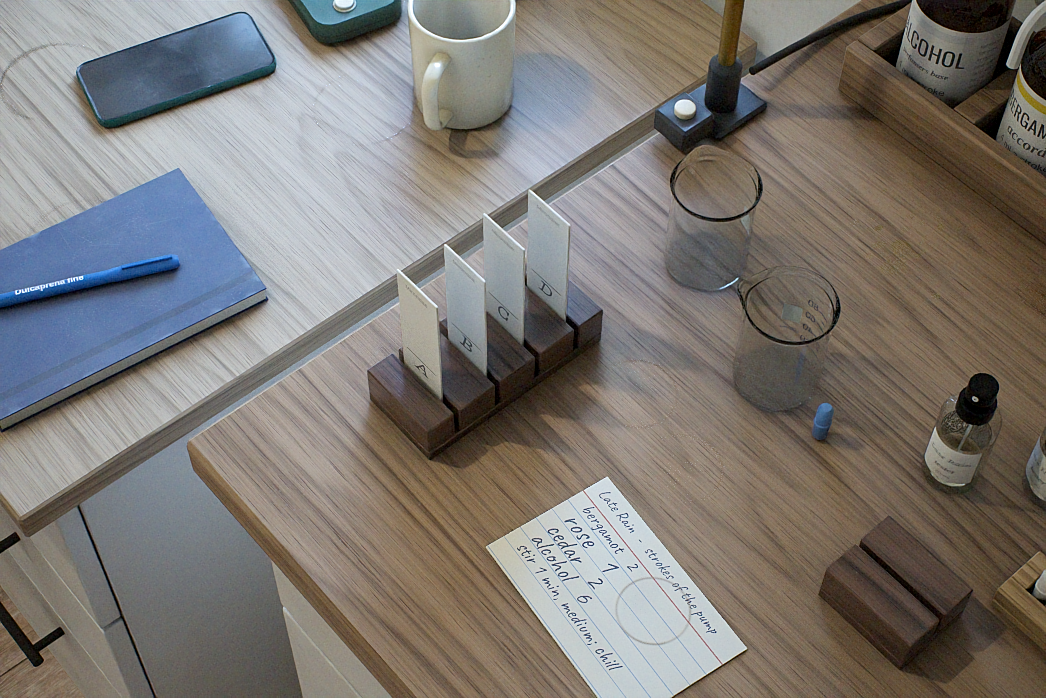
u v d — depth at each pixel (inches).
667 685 34.86
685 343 40.03
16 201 50.80
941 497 37.59
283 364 48.14
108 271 48.05
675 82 53.86
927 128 42.91
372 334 40.13
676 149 43.65
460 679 34.97
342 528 37.05
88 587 49.74
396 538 36.91
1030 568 35.79
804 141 43.85
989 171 41.94
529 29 55.23
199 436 38.42
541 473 37.90
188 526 51.20
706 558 36.66
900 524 37.18
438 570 36.46
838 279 41.19
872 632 35.13
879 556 35.40
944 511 37.38
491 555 36.66
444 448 38.16
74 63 54.23
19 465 45.34
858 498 37.57
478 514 37.28
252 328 48.06
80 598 51.62
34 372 46.45
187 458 48.78
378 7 54.49
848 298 40.85
